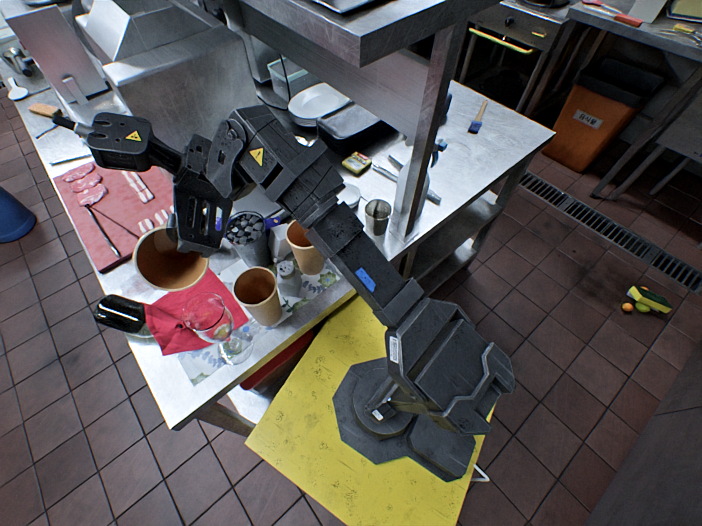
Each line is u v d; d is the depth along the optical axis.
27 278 1.843
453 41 0.480
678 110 1.980
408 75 0.573
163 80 0.695
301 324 0.744
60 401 1.477
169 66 0.686
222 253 0.857
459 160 1.032
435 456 0.619
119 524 1.232
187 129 0.795
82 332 1.656
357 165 1.003
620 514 1.001
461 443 0.629
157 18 0.694
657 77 1.827
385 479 0.646
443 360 0.326
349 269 0.310
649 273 1.764
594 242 1.885
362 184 0.984
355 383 0.738
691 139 1.581
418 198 0.763
